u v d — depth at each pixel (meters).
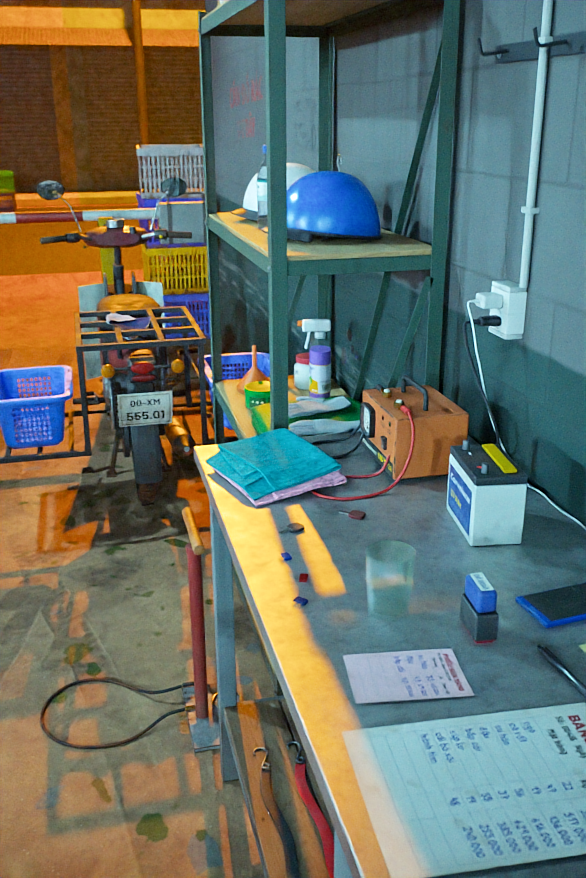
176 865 1.863
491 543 1.413
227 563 1.894
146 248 6.022
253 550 1.407
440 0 1.828
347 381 2.806
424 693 1.051
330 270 1.882
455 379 1.977
